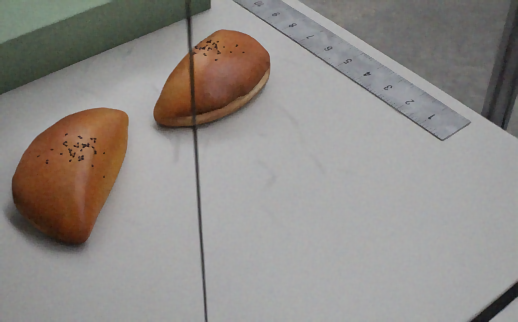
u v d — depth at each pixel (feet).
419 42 7.496
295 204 1.802
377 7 7.974
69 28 2.123
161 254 1.679
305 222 1.760
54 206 1.676
